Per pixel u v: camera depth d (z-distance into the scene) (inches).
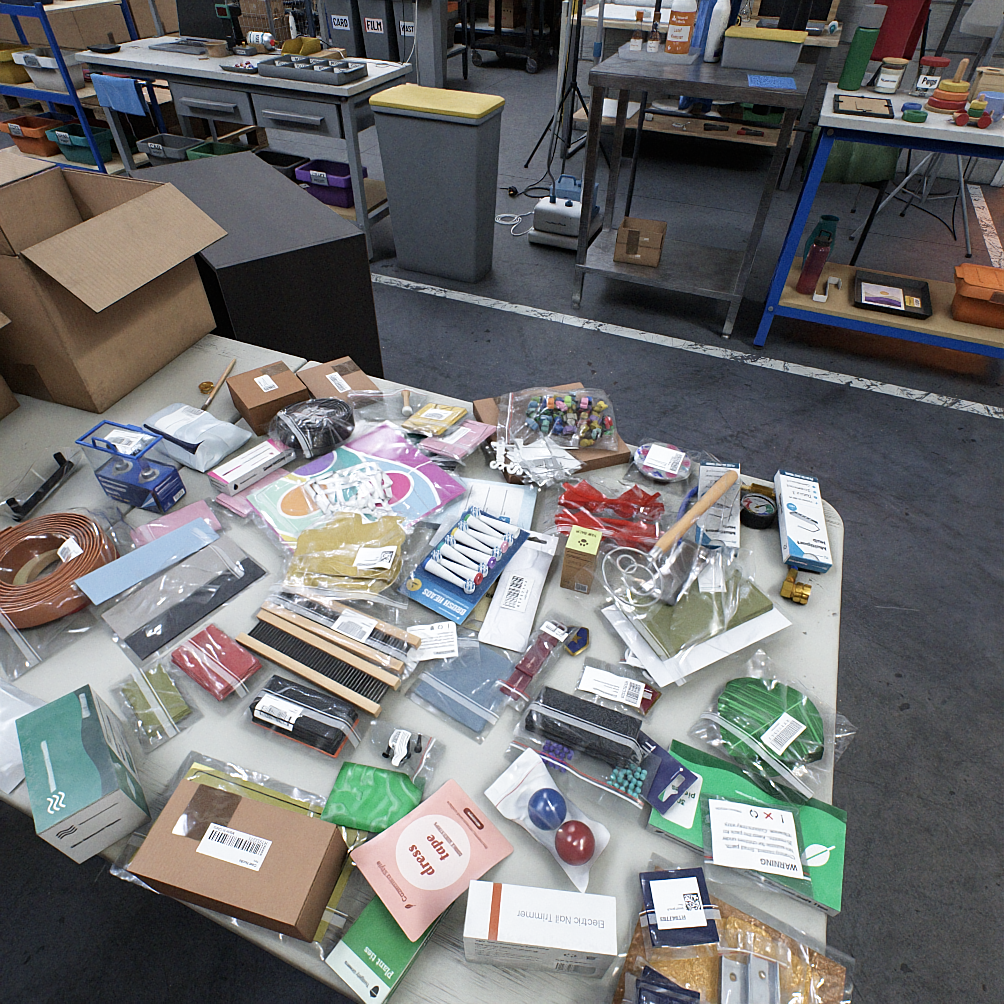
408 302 112.60
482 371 97.21
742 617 28.23
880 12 83.11
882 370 99.37
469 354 100.62
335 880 21.51
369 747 25.18
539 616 29.80
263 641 28.11
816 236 94.30
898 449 85.41
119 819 21.91
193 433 36.18
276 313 58.89
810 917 21.28
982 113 75.95
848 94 87.71
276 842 20.19
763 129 160.71
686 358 100.89
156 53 118.67
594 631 29.26
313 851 20.02
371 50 208.42
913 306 95.91
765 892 21.79
